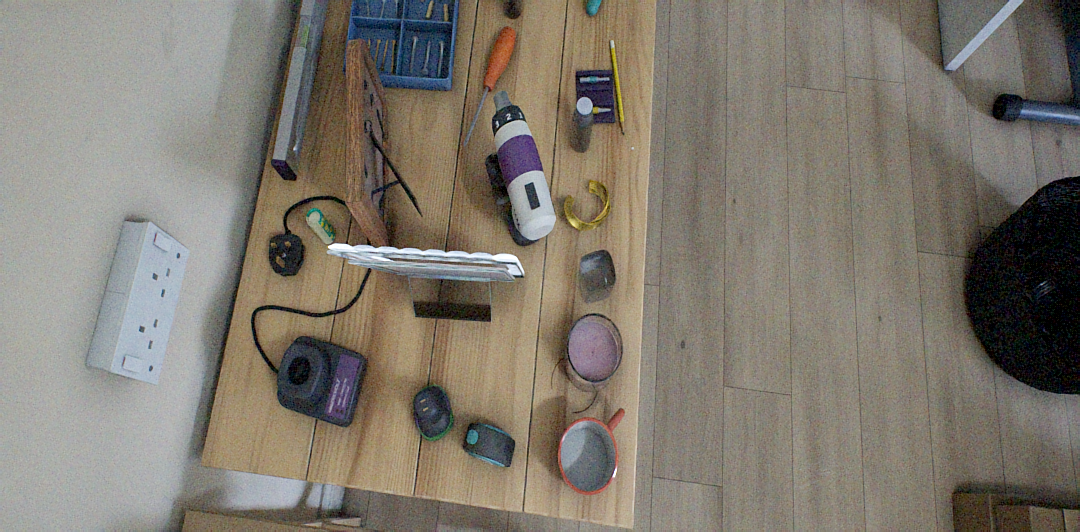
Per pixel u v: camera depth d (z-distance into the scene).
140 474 0.801
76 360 0.676
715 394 1.659
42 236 0.617
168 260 0.769
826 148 1.840
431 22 1.050
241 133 0.980
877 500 1.589
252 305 0.954
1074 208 1.629
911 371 1.672
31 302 0.611
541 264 0.968
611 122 1.027
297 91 0.990
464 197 0.997
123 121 0.717
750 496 1.593
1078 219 1.651
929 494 1.592
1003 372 1.670
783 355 1.685
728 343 1.694
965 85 1.891
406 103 1.041
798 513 1.582
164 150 0.795
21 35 0.575
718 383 1.666
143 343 0.735
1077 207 1.623
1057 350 1.430
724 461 1.615
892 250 1.759
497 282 0.961
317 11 1.044
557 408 0.912
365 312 0.950
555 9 1.086
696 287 1.734
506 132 0.820
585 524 1.578
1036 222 1.618
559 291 0.957
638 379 0.922
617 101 1.040
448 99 1.042
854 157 1.832
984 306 1.617
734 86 1.895
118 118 0.709
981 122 1.859
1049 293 1.712
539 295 0.955
